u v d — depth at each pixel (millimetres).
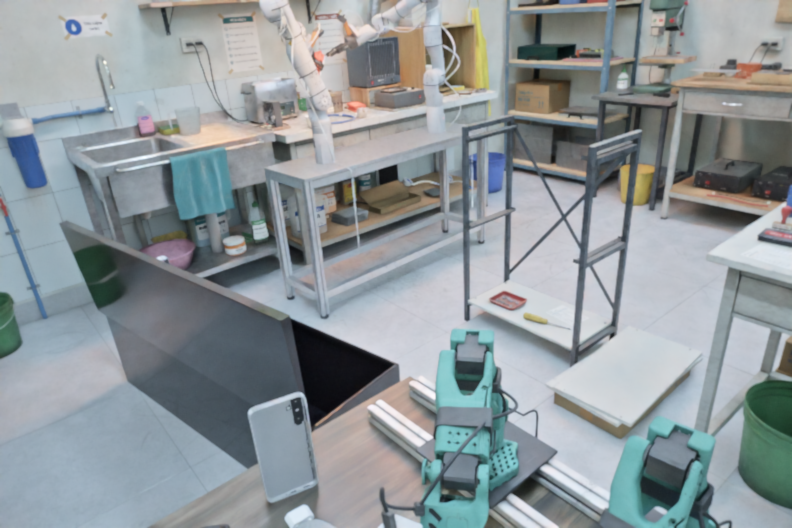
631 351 2147
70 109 2724
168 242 2989
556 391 1989
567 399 1991
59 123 2712
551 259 3170
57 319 2897
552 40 4547
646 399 1891
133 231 3083
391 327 2612
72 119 2742
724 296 1430
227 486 837
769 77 2935
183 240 2987
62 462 1939
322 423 1484
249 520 778
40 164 2626
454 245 3441
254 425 748
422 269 3160
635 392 1927
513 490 755
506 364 2290
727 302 1429
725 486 1666
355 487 819
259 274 3240
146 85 2909
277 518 778
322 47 3479
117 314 2051
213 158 2608
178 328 1709
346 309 2796
